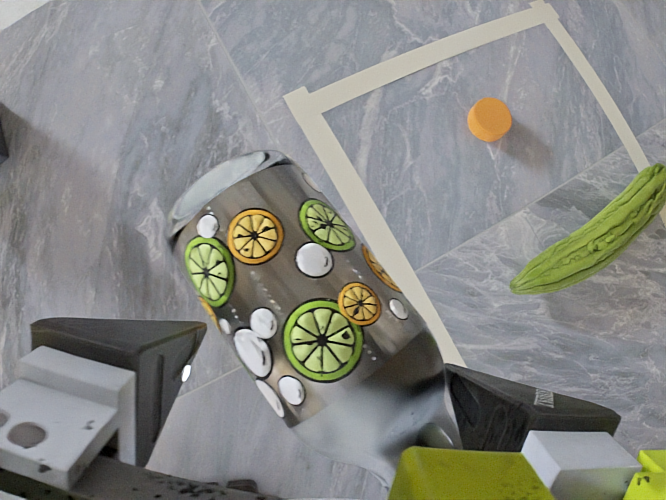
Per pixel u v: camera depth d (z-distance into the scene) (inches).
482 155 11.81
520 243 11.50
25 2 48.94
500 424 3.64
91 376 2.70
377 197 11.49
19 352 10.42
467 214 11.54
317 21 12.20
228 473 10.30
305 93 11.82
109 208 11.13
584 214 11.72
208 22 12.06
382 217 11.42
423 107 11.93
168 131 11.51
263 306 4.56
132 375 2.88
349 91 11.88
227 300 4.77
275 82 11.85
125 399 2.77
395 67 12.07
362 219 11.38
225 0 12.21
